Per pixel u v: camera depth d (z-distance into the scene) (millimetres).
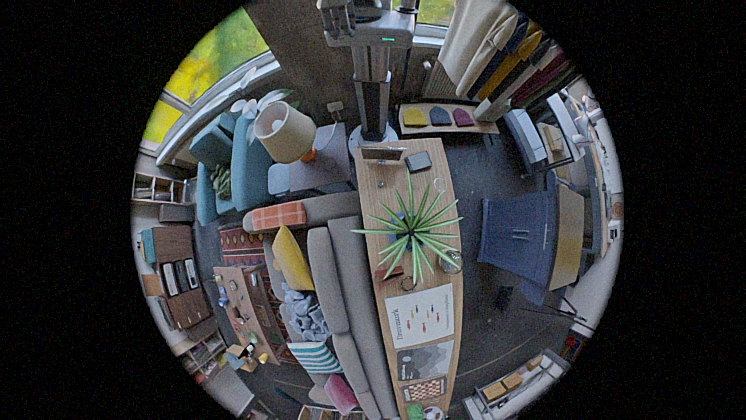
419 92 1420
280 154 599
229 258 1420
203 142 689
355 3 192
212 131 684
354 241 660
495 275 1392
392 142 652
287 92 702
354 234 663
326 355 858
